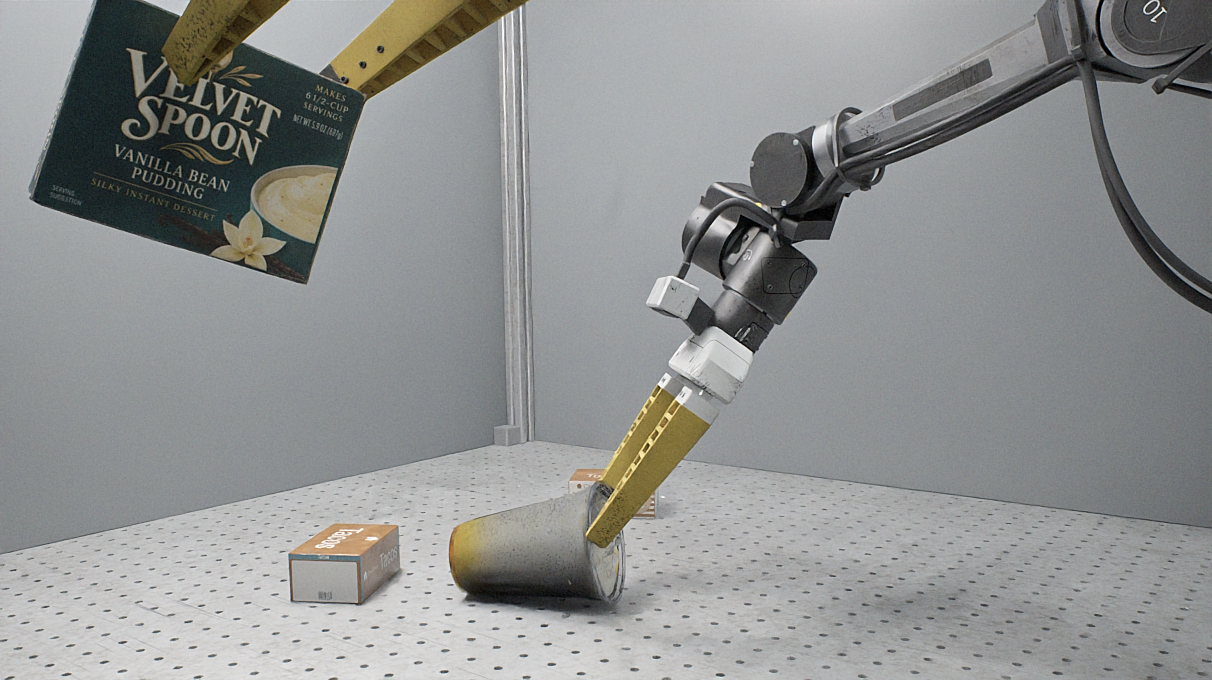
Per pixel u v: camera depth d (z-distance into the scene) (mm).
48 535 952
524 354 1459
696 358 710
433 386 1348
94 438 984
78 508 974
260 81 406
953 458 1095
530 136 1435
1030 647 667
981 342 1067
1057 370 1022
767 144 725
